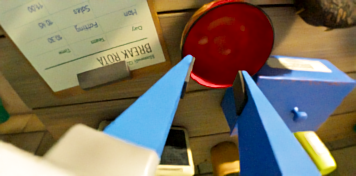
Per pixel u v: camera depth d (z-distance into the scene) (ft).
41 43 0.822
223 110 1.175
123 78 0.951
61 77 0.956
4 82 3.691
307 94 0.896
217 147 1.516
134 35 0.852
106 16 0.781
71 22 0.779
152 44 0.892
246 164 0.211
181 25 0.861
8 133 3.858
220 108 1.266
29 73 0.936
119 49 0.890
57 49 0.852
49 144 3.587
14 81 0.957
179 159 1.097
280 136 0.186
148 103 0.187
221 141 1.535
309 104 0.952
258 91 0.283
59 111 1.140
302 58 1.031
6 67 0.895
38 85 0.992
